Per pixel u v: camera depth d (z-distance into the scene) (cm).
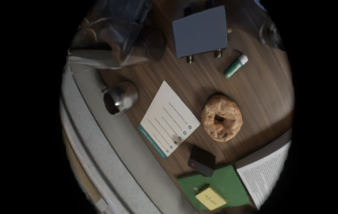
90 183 23.9
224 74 21.0
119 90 27.7
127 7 22.6
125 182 29.5
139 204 29.1
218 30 14.8
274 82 18.5
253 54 18.8
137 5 21.6
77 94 30.0
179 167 36.1
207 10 14.5
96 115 33.5
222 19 14.1
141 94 33.2
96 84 38.2
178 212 37.8
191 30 16.2
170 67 26.6
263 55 18.1
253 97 21.0
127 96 29.1
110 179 27.1
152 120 34.3
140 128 37.9
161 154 37.5
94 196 23.1
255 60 18.9
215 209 35.8
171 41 24.5
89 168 22.8
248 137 23.8
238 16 17.9
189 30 16.4
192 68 24.5
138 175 34.7
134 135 40.7
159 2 22.8
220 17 14.1
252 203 28.6
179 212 38.0
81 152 23.0
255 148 23.8
